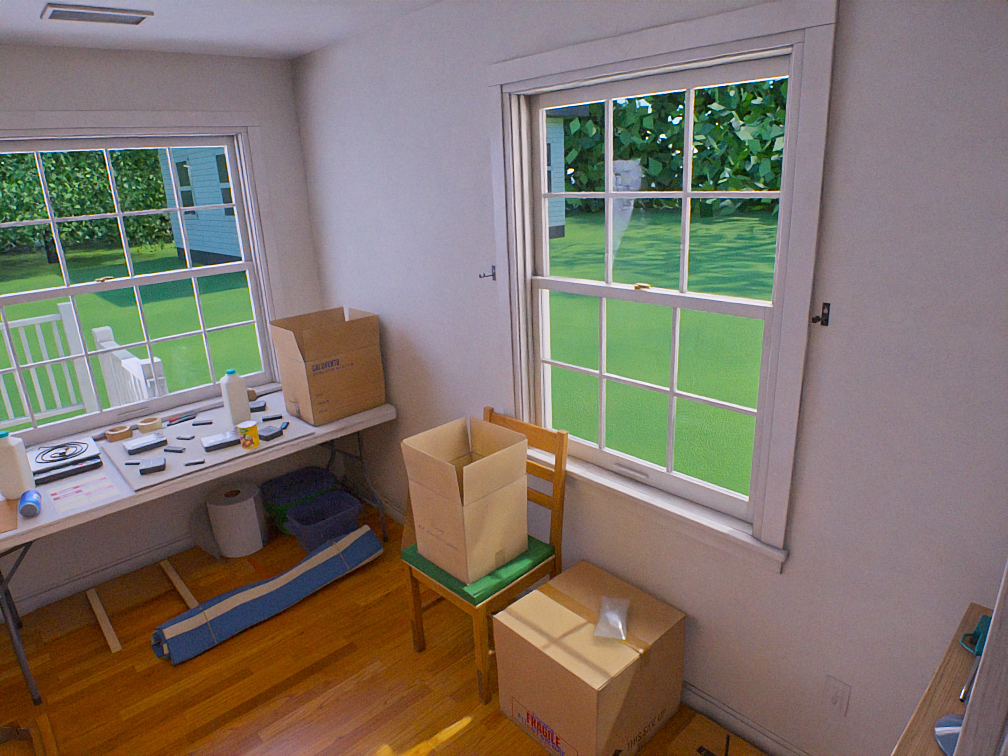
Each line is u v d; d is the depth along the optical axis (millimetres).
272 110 3147
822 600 1725
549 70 1953
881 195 1379
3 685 2395
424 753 2060
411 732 2144
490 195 2317
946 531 1444
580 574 2281
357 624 2692
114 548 3046
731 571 1931
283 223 3307
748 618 1925
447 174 2468
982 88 1196
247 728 2181
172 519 3216
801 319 1566
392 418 3092
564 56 1898
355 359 2982
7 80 2408
